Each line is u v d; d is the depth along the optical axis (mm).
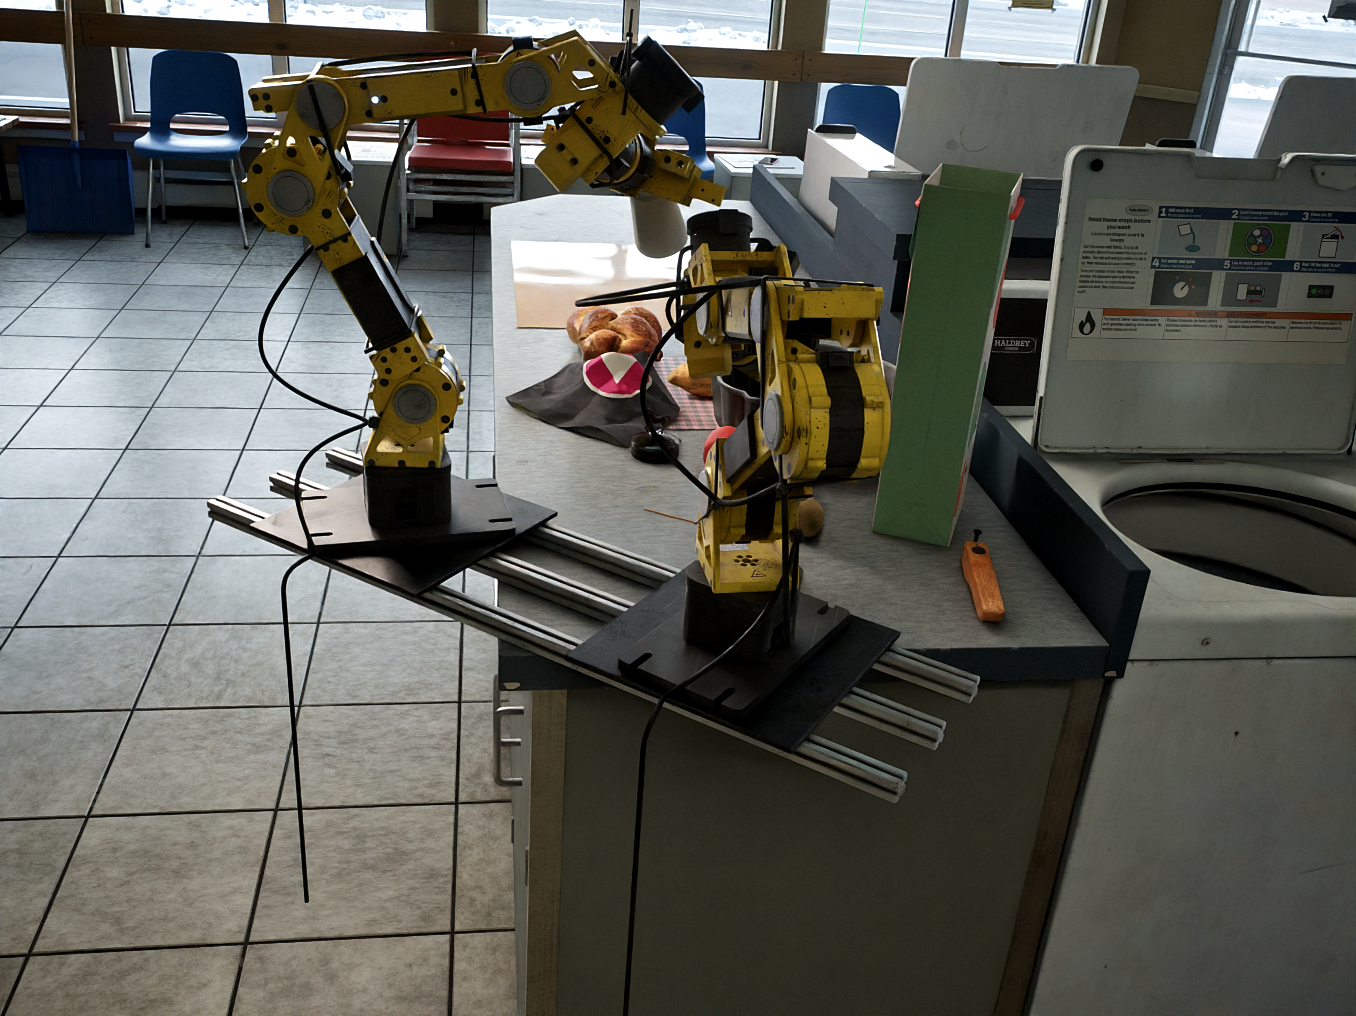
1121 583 1238
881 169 2271
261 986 1954
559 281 2273
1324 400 1724
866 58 6109
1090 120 2495
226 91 5706
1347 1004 1594
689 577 1120
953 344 1338
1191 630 1308
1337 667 1354
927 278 1319
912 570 1374
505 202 5609
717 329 1084
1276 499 1721
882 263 1981
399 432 1269
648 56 1158
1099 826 1410
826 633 1174
